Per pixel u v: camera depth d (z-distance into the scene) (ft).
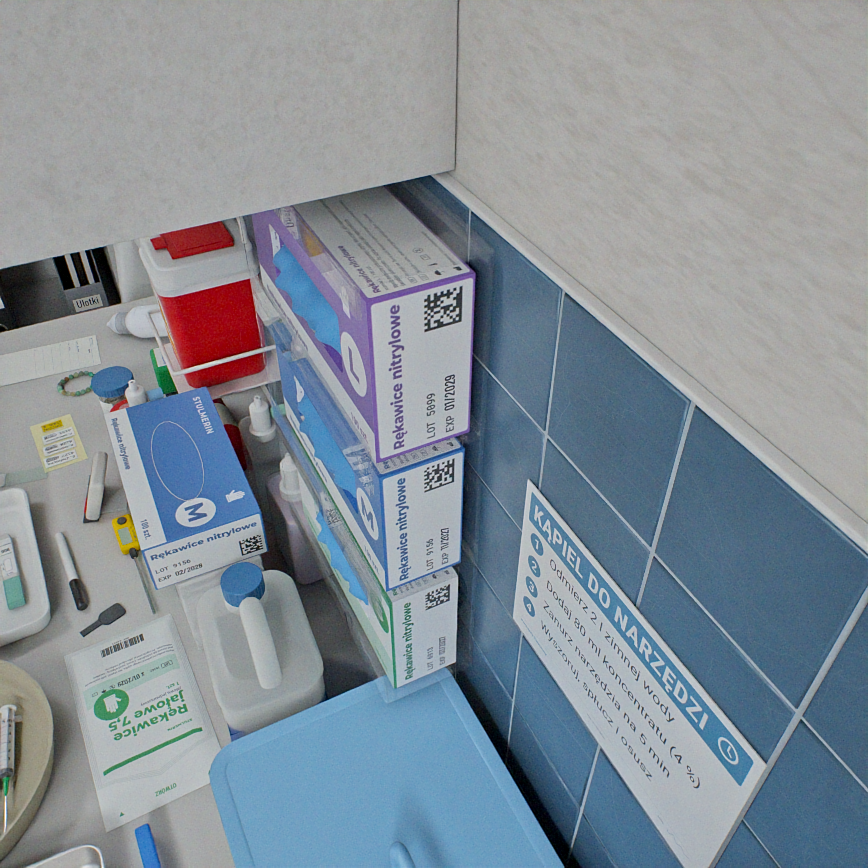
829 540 0.991
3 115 1.226
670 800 1.563
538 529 1.734
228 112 1.371
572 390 1.438
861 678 1.012
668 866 1.668
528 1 1.255
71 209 1.352
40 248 1.367
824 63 0.834
